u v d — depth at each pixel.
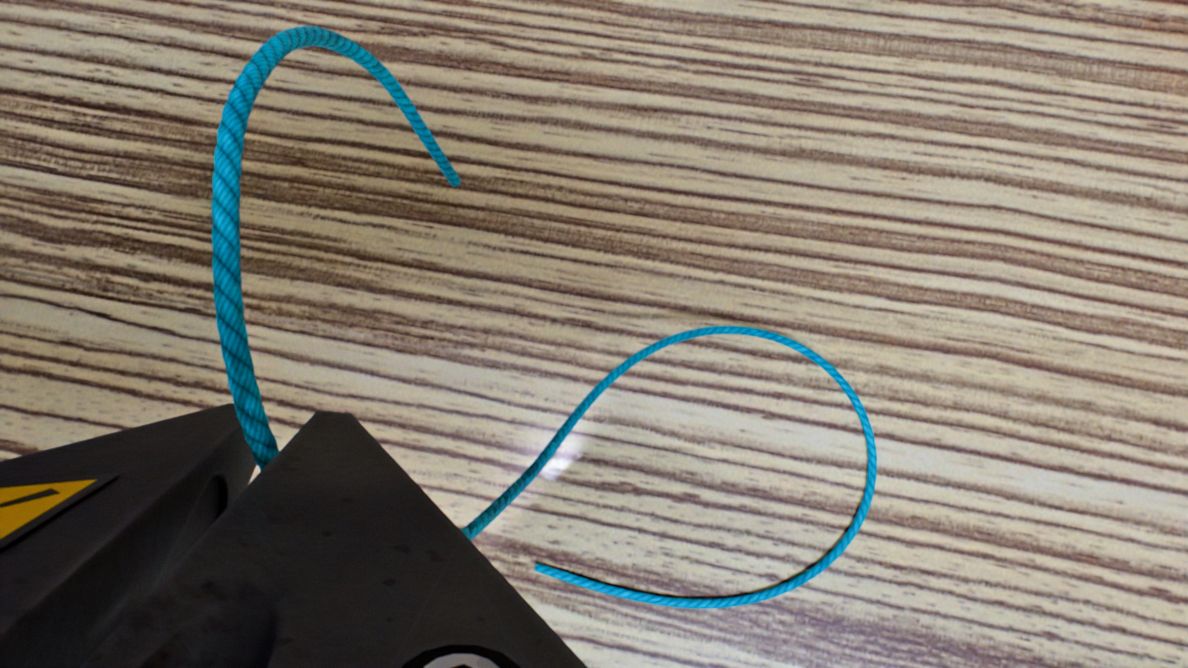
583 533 0.267
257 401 0.087
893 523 0.260
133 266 0.297
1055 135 0.277
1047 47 0.283
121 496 0.071
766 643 0.257
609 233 0.284
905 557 0.258
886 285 0.273
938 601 0.255
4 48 0.317
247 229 0.296
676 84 0.292
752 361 0.273
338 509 0.073
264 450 0.089
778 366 0.272
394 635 0.056
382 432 0.279
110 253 0.299
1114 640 0.249
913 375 0.267
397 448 0.277
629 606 0.262
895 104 0.284
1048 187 0.275
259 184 0.299
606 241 0.284
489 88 0.298
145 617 0.055
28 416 0.290
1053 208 0.273
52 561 0.060
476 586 0.063
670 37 0.295
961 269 0.272
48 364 0.293
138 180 0.303
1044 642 0.250
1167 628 0.248
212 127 0.304
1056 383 0.263
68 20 0.317
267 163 0.300
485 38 0.302
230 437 0.087
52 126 0.310
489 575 0.065
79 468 0.076
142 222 0.300
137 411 0.287
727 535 0.263
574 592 0.264
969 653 0.251
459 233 0.289
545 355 0.279
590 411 0.274
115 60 0.313
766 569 0.261
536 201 0.289
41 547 0.062
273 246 0.294
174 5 0.315
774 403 0.269
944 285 0.272
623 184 0.287
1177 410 0.259
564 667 0.055
